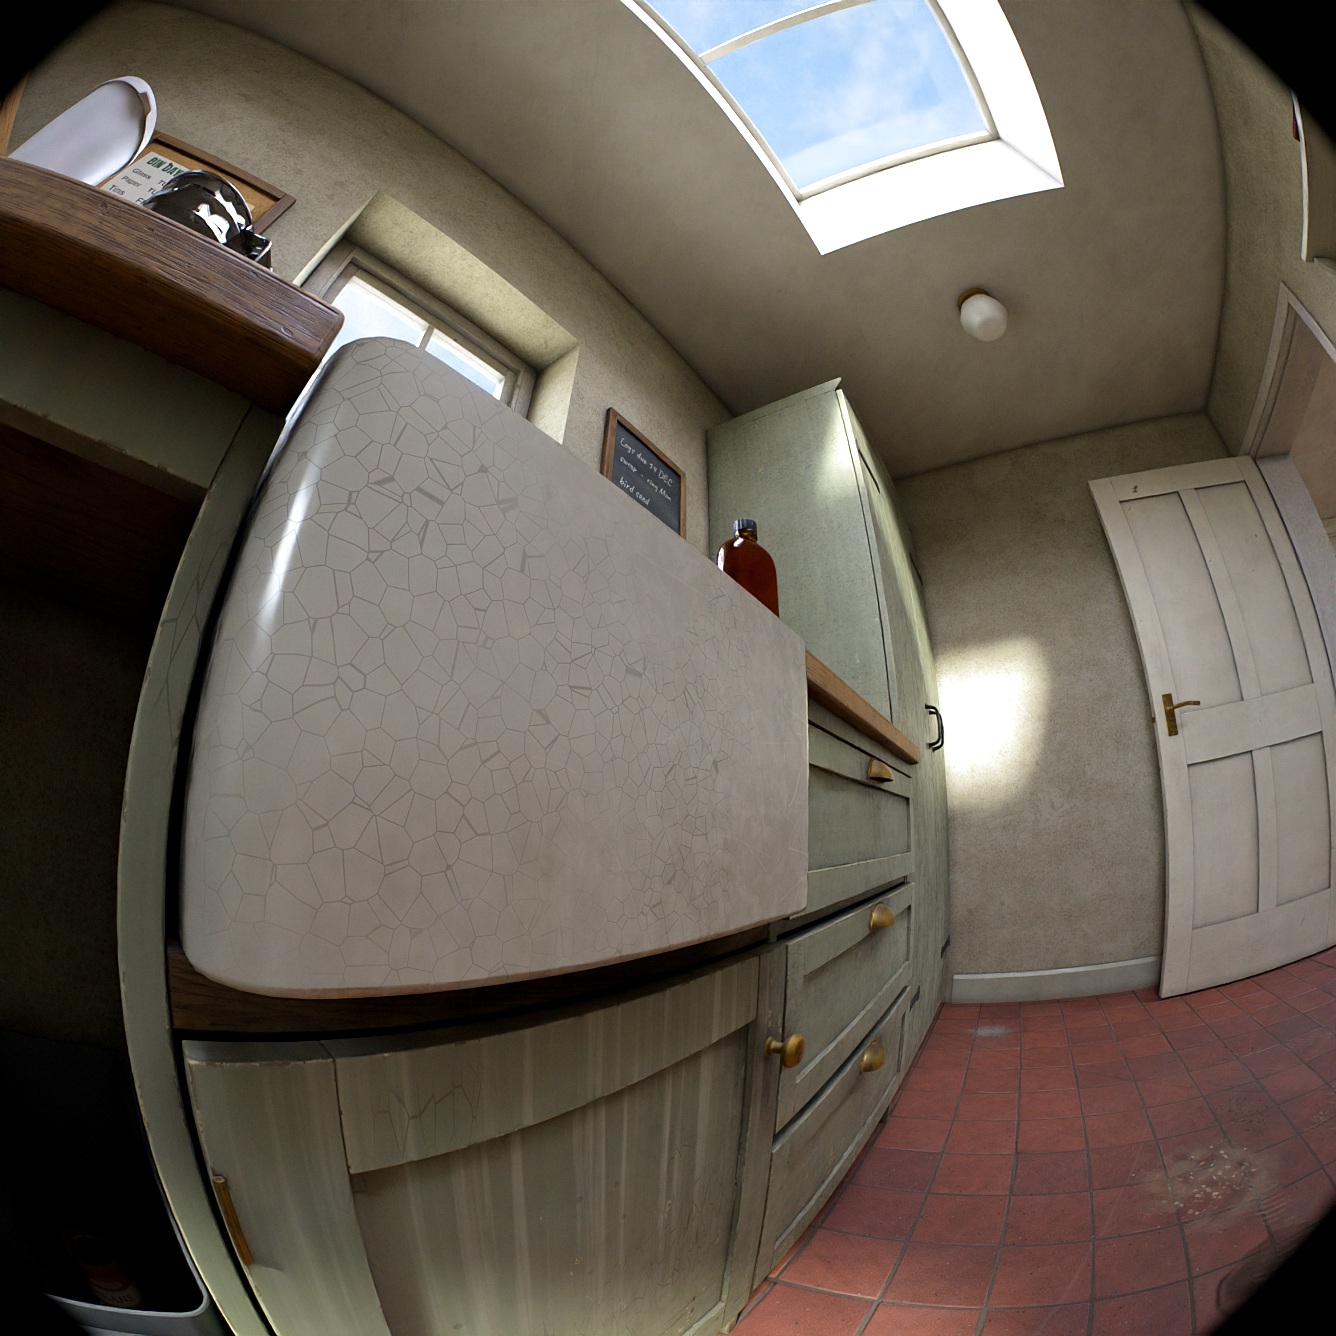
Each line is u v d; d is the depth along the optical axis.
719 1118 0.336
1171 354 1.174
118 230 0.075
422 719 0.176
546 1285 0.167
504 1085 0.196
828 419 1.489
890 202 1.177
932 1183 0.565
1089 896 1.411
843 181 1.324
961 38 0.564
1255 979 0.717
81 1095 0.182
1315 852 0.700
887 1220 0.490
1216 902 0.958
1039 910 1.522
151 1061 0.094
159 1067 0.095
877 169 1.239
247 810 0.124
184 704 0.144
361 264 0.903
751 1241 0.326
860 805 0.734
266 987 0.112
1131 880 1.319
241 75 0.355
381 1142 0.141
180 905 0.123
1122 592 1.586
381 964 0.144
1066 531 1.788
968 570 2.053
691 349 1.750
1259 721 0.991
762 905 0.358
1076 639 1.689
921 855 1.224
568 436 1.172
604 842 0.240
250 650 0.137
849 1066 0.584
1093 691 1.603
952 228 1.084
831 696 0.596
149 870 0.120
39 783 0.304
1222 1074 0.429
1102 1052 0.833
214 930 0.111
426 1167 0.156
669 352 1.703
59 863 0.305
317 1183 0.111
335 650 0.152
